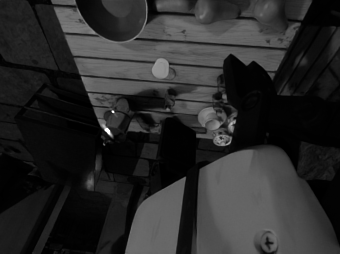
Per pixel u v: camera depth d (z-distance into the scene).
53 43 1.417
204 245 0.057
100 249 2.608
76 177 2.148
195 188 0.072
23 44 1.448
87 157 1.771
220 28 0.551
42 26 1.329
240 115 0.083
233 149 0.077
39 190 3.026
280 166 0.053
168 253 0.068
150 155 2.467
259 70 0.103
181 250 0.060
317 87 1.468
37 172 2.918
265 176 0.052
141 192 3.158
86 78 0.737
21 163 3.056
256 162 0.057
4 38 1.427
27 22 1.317
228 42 0.578
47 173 2.147
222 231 0.054
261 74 0.105
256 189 0.052
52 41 1.405
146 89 0.747
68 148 1.683
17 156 2.881
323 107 0.060
